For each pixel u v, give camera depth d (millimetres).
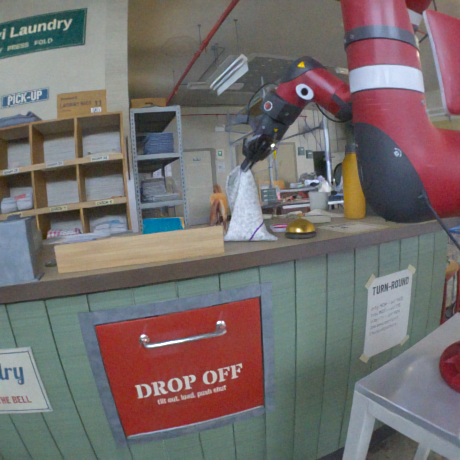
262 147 826
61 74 2309
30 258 587
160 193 3700
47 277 618
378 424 1040
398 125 340
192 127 8695
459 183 346
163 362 717
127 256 678
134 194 2676
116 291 664
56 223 2474
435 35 313
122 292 669
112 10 2342
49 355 629
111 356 675
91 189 2538
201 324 735
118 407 694
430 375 423
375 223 986
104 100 2143
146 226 1083
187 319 723
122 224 2474
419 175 345
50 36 2192
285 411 861
